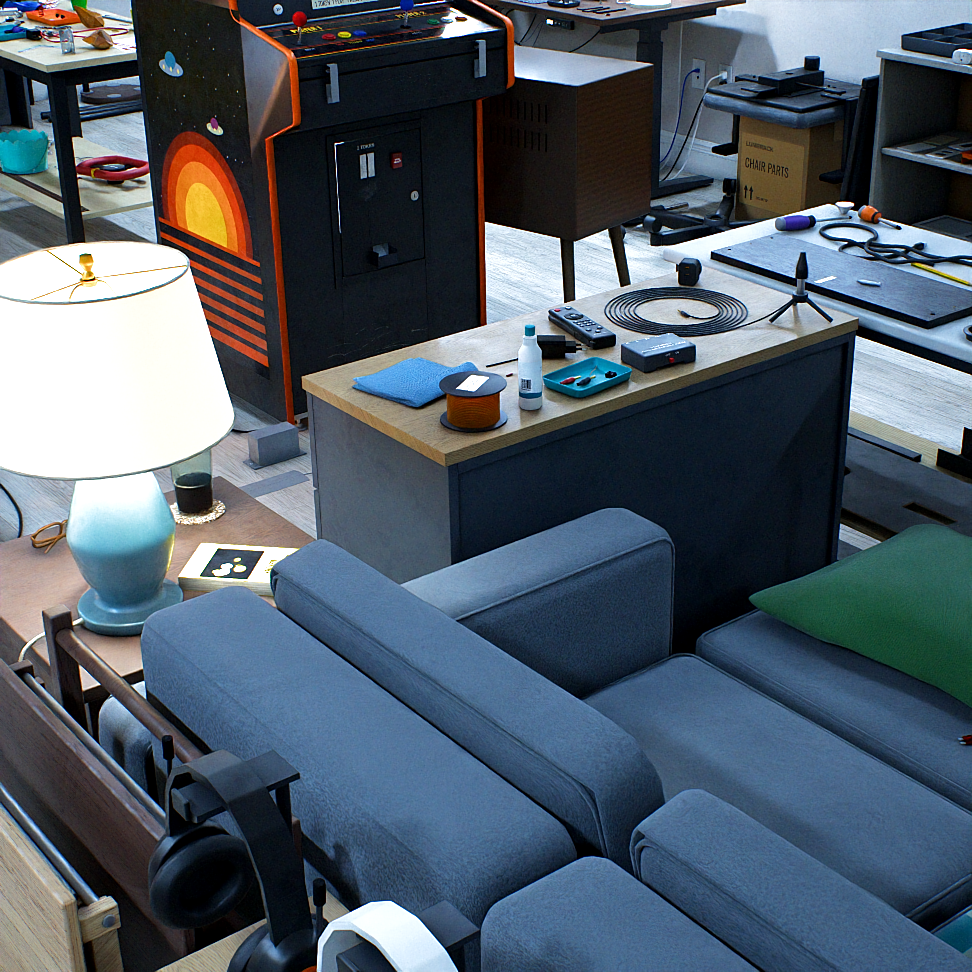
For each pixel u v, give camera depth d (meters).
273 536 2.546
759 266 3.151
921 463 3.404
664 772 2.238
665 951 1.364
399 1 4.218
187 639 1.842
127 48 5.421
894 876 2.022
